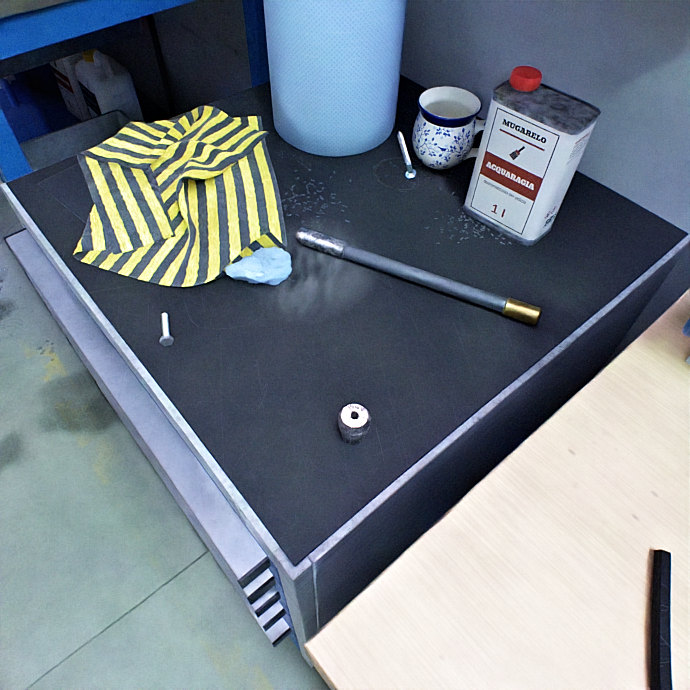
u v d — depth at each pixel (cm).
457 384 58.0
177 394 56.9
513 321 63.5
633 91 70.5
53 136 151.4
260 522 49.1
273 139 86.4
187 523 123.1
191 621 110.8
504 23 79.7
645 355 44.7
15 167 102.2
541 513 36.5
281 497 50.1
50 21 91.5
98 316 63.9
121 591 114.1
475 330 62.7
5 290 166.4
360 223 74.2
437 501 71.9
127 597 113.4
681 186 72.0
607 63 71.2
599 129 76.9
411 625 32.2
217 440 53.6
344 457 52.6
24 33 90.1
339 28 68.4
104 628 109.7
